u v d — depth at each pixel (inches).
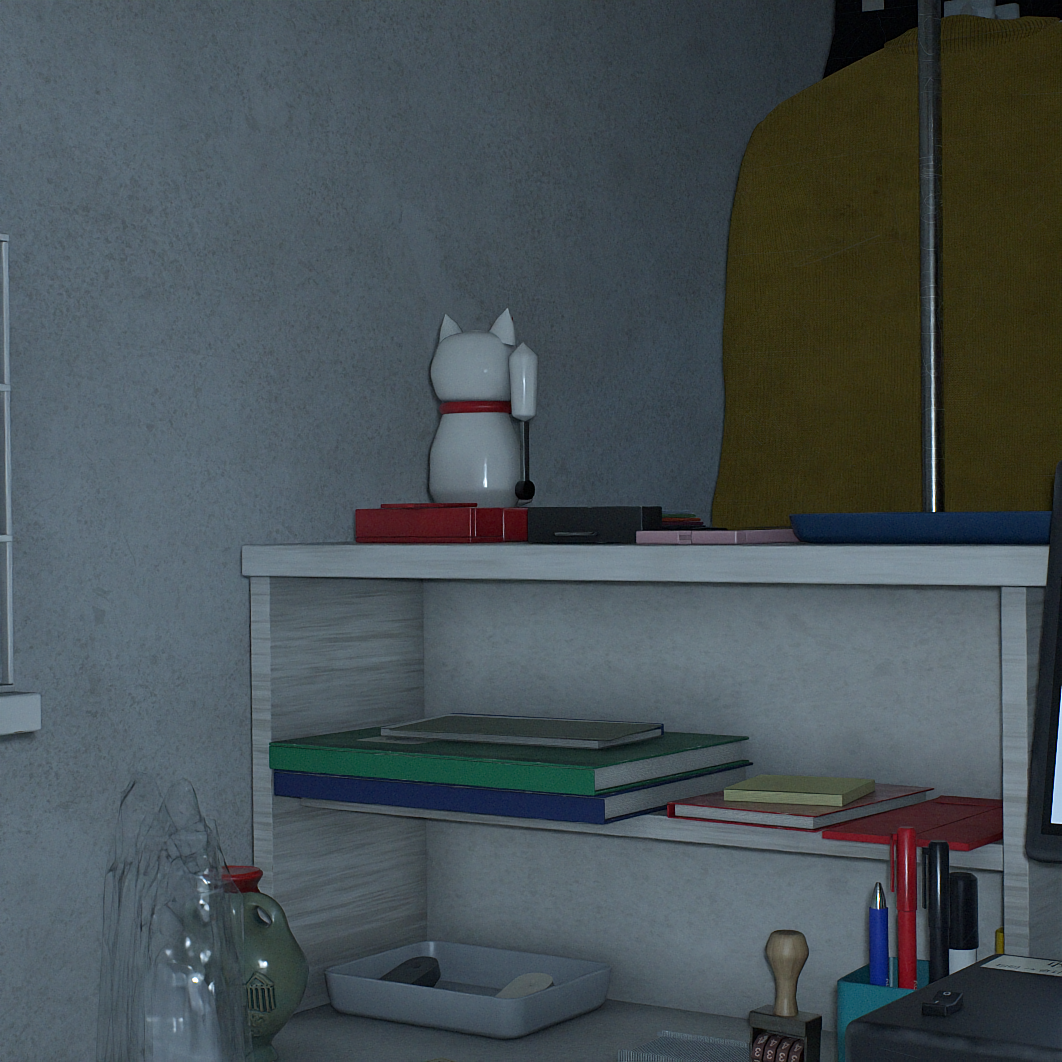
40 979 56.58
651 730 56.69
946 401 71.91
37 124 56.60
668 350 83.79
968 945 45.66
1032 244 70.03
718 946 57.99
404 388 69.74
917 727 54.59
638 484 81.88
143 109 59.87
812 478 74.89
